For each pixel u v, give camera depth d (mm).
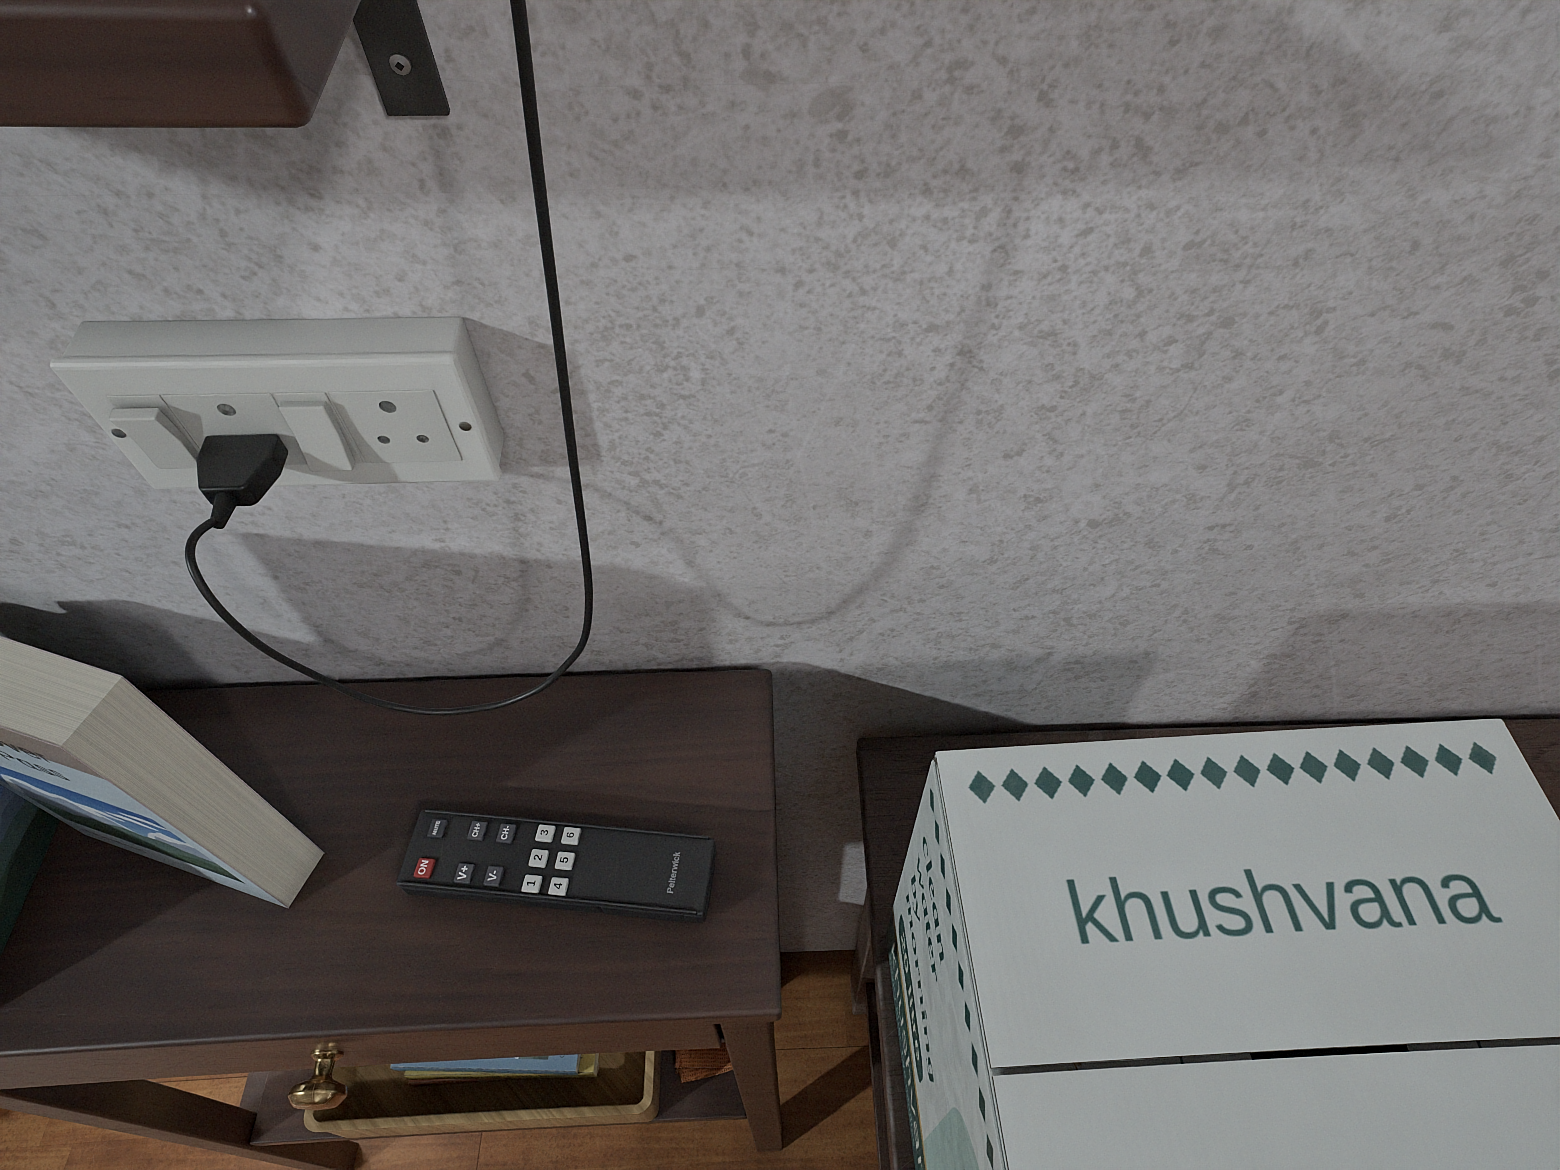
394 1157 1286
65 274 448
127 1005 599
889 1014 703
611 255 446
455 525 601
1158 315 486
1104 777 472
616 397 518
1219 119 405
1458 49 387
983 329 489
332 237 435
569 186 418
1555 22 381
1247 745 482
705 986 600
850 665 757
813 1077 1333
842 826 1032
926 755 818
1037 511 608
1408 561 667
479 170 411
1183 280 469
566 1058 1018
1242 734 486
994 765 476
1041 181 424
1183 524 625
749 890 633
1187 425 550
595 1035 648
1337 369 520
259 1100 1074
